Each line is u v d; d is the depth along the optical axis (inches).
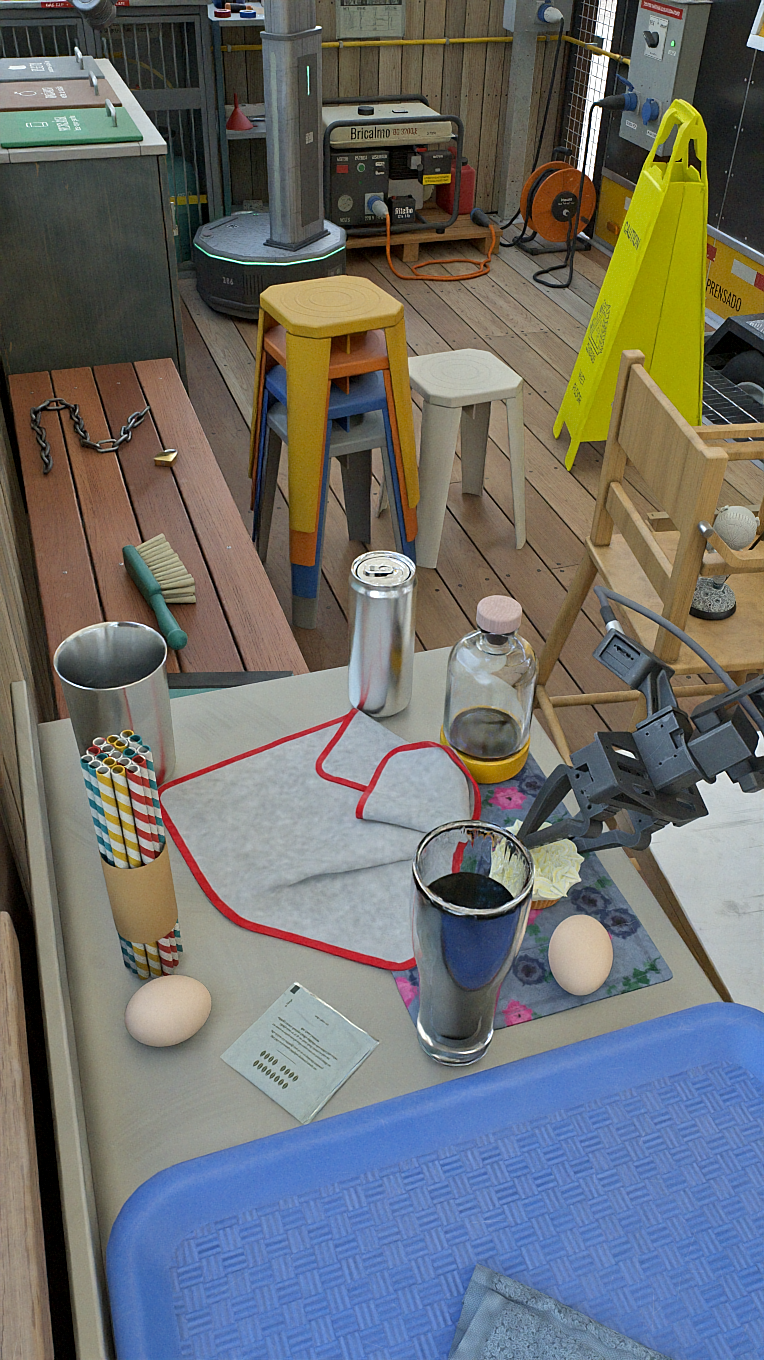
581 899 31.34
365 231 177.17
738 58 147.59
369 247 187.16
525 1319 21.36
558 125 197.16
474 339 156.01
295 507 92.87
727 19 148.25
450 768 33.78
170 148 160.69
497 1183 24.15
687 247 110.72
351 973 29.30
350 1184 24.05
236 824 33.33
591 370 120.86
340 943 29.95
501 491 121.62
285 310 86.39
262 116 173.30
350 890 31.33
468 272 178.31
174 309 105.26
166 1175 23.29
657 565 61.36
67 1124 23.74
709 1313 22.15
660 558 61.21
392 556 35.33
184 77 171.05
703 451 53.77
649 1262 22.91
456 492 121.21
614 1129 25.20
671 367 118.93
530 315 163.87
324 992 28.81
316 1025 27.90
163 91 155.50
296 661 68.30
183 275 172.48
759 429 68.58
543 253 186.40
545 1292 22.40
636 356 62.90
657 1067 26.20
